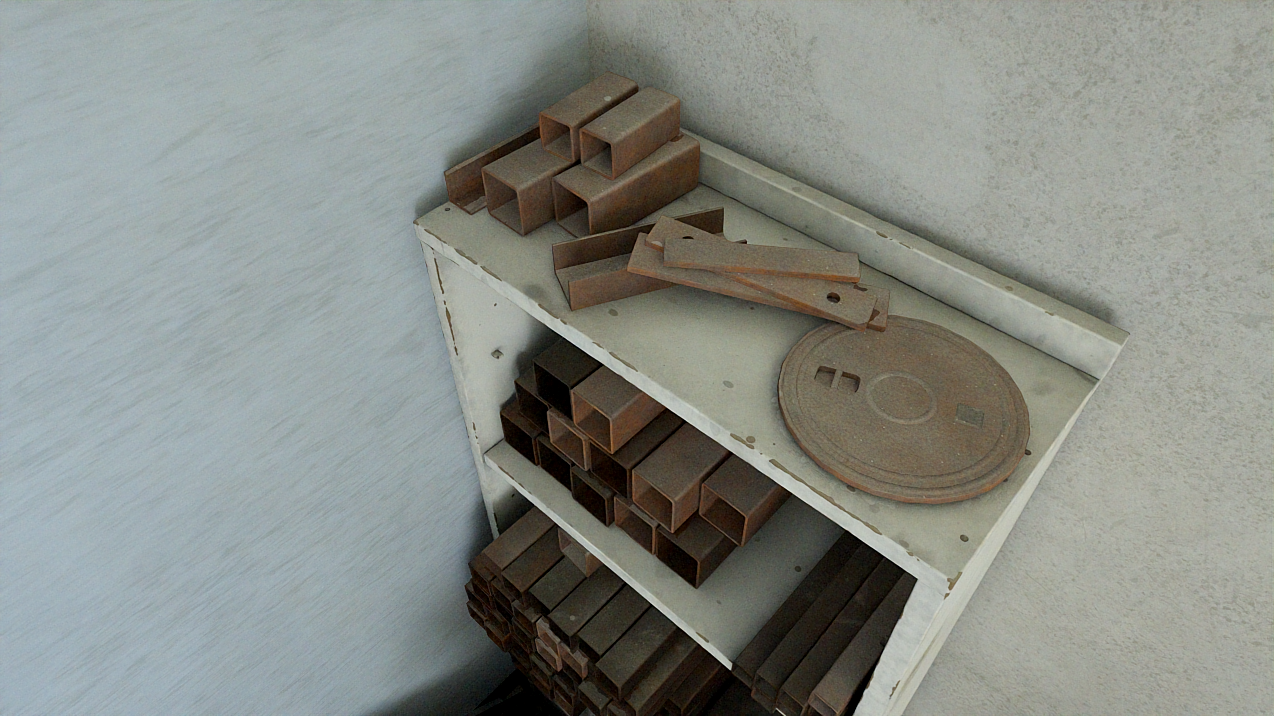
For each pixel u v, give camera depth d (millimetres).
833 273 620
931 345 604
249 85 588
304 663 976
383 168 711
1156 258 549
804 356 598
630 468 810
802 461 544
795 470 539
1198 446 601
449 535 1075
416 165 736
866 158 666
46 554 651
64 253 551
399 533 990
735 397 584
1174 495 636
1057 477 706
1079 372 597
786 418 558
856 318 604
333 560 922
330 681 1036
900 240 649
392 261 770
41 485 619
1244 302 525
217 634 841
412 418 903
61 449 617
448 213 742
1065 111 538
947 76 581
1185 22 466
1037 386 588
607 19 785
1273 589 621
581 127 689
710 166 748
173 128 564
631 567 858
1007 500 521
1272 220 490
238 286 661
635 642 901
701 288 629
